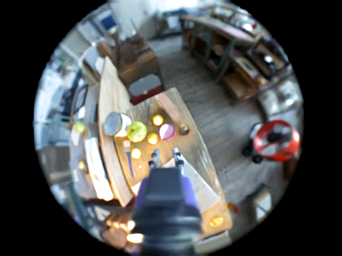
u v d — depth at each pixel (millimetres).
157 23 1703
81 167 343
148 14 1302
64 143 1073
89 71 441
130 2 772
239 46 809
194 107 1305
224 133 1135
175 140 355
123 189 303
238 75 1089
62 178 570
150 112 403
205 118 1237
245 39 497
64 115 1024
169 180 53
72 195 560
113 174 302
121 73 733
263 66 532
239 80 1063
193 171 300
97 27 1005
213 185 280
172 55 1715
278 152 465
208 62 1310
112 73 662
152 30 1917
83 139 416
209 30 722
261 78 547
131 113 419
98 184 291
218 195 261
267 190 590
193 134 349
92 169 309
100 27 1069
